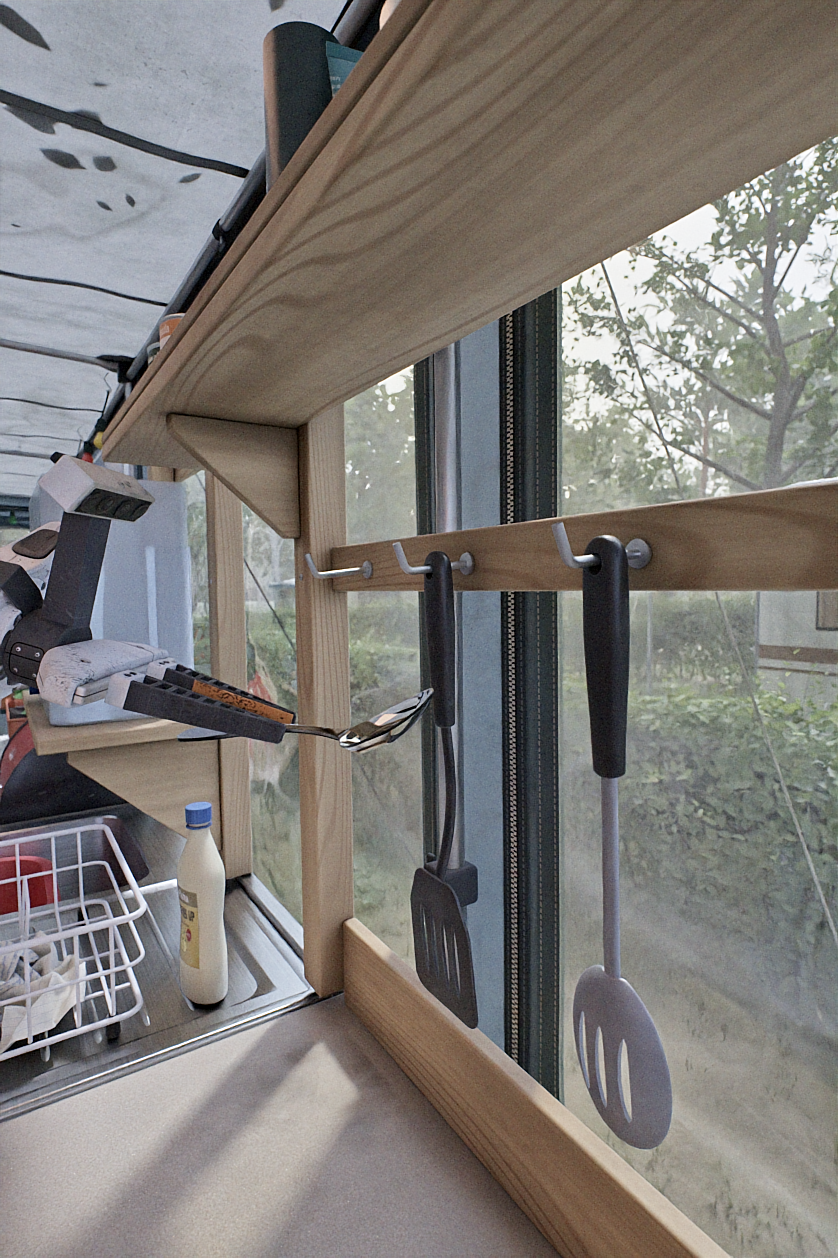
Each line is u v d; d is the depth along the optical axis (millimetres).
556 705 526
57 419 2330
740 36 194
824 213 10432
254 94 824
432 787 683
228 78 794
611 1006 342
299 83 408
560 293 510
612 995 343
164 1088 579
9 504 4293
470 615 614
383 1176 490
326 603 666
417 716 380
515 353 546
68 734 843
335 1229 450
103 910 911
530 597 548
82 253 1189
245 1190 480
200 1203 470
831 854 2576
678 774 3157
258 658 7480
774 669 5377
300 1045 632
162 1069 602
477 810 617
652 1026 331
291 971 750
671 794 3201
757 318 12150
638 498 10811
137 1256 433
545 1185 438
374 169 254
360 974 658
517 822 572
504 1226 451
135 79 792
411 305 377
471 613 612
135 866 1130
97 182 980
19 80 789
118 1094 573
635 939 3252
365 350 448
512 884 579
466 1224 452
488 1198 471
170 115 847
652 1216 365
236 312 384
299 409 594
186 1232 449
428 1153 510
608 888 344
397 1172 493
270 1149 515
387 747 5249
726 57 202
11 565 418
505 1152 473
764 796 2553
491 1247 437
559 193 271
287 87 409
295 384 521
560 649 527
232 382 514
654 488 11215
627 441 48468
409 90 215
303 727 427
